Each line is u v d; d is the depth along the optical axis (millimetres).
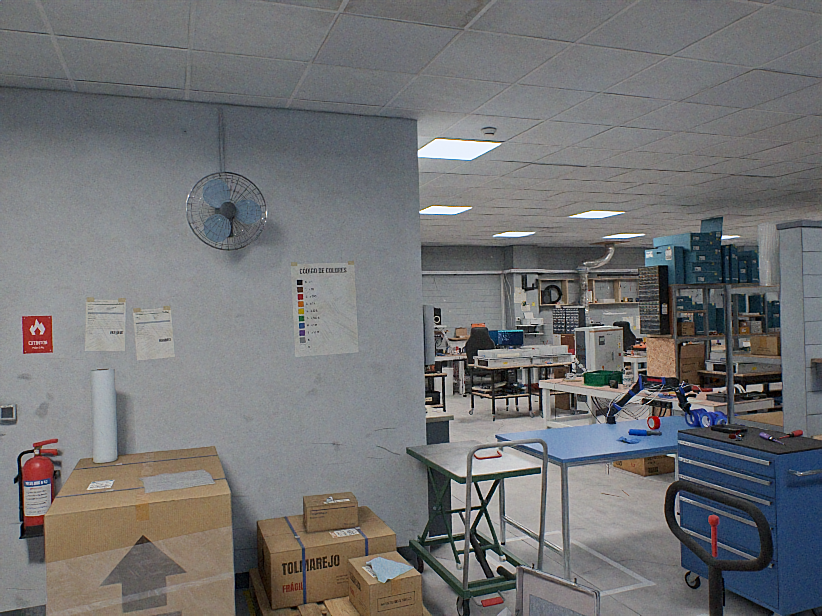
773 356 3944
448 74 3606
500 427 9134
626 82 3826
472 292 13701
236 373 4011
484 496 5823
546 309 14322
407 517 4391
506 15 2899
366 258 4306
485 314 13803
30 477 3475
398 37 3080
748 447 3362
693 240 8361
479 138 5002
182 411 3901
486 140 5063
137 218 3823
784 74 3737
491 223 10063
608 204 8486
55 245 3673
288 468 4117
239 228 4024
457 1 2752
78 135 3718
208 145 3964
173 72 3464
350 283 4265
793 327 3684
